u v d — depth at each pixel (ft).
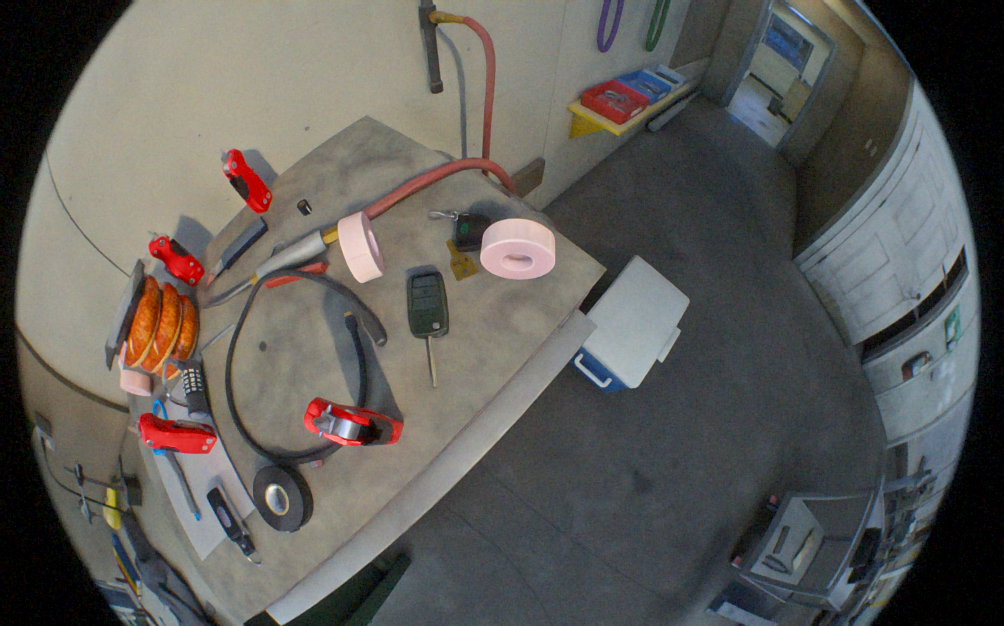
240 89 0.814
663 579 2.944
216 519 0.638
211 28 0.369
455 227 1.099
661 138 6.271
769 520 3.079
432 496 0.939
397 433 0.751
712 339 4.333
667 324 3.367
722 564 2.900
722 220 5.322
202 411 0.742
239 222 1.140
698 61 5.551
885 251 2.214
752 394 3.972
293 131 1.272
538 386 1.089
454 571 3.109
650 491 3.507
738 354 4.235
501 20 1.615
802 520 2.441
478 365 0.916
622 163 5.752
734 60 5.647
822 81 3.034
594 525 3.361
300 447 0.800
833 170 3.806
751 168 6.265
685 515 3.329
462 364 0.916
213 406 0.819
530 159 3.617
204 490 0.675
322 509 0.731
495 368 0.914
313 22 0.818
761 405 3.893
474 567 3.142
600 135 4.716
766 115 8.439
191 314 0.886
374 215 1.063
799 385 3.984
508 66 2.102
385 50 1.289
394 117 1.767
